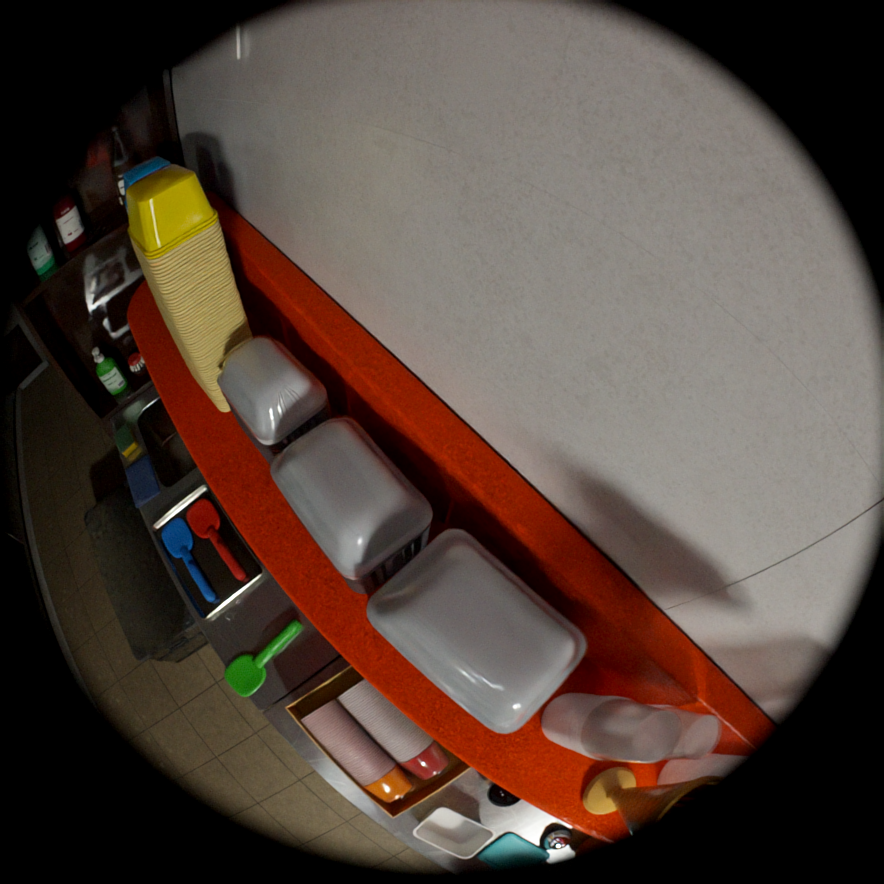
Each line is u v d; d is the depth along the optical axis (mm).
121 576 1258
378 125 248
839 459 132
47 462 1781
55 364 739
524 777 322
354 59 212
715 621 271
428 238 293
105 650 1282
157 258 320
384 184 288
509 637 285
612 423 262
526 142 182
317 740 602
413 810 569
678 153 127
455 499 421
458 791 607
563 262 219
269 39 245
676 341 190
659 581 309
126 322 1045
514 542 373
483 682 266
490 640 283
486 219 241
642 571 322
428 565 326
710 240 143
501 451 393
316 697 708
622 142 144
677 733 343
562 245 212
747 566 218
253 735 1255
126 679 1232
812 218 94
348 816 1080
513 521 358
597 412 268
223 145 480
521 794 308
